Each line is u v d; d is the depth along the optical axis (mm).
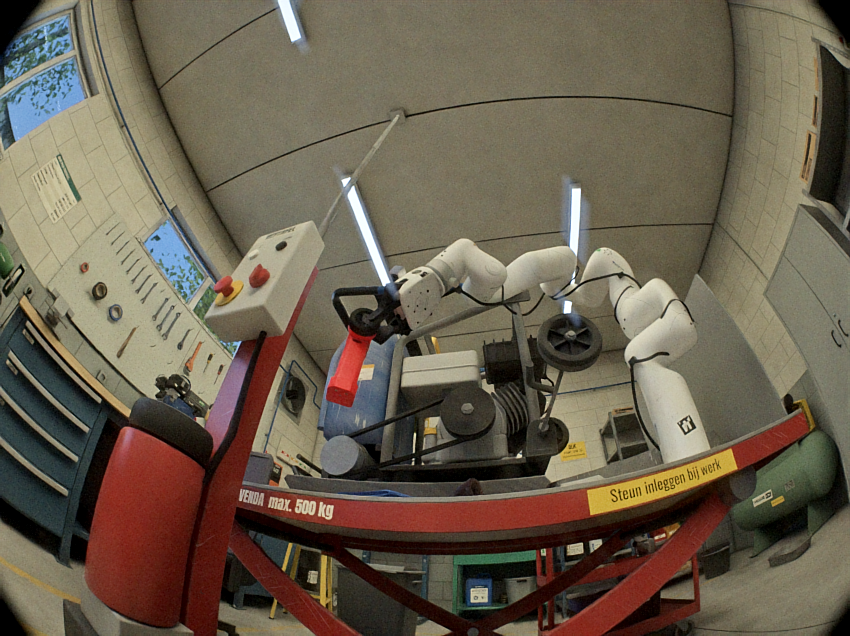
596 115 1821
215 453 319
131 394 1506
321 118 1967
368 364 882
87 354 1177
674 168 1988
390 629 862
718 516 280
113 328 1402
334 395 519
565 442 985
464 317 915
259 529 593
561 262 755
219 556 284
